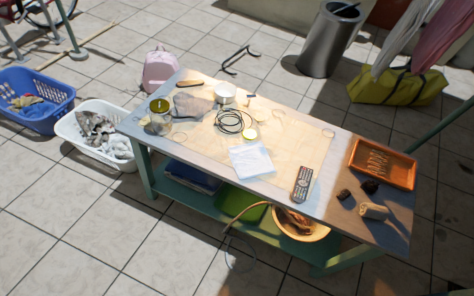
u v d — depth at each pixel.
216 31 3.060
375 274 1.710
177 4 3.296
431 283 1.721
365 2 2.732
